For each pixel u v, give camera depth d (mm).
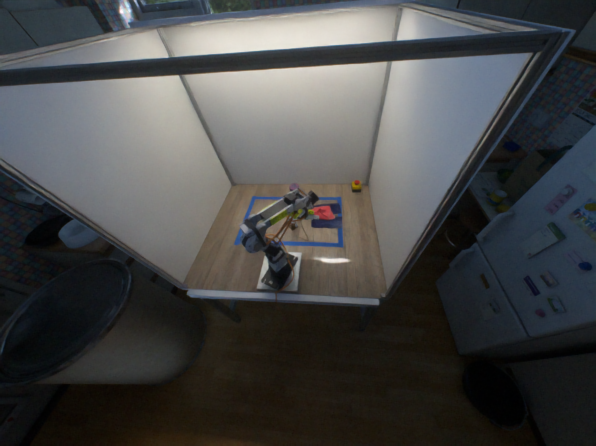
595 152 713
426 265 1956
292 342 1605
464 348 1385
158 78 950
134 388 1480
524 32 257
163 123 980
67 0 1490
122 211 790
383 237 1096
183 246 1121
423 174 630
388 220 1005
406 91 778
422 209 635
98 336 905
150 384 1428
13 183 1267
